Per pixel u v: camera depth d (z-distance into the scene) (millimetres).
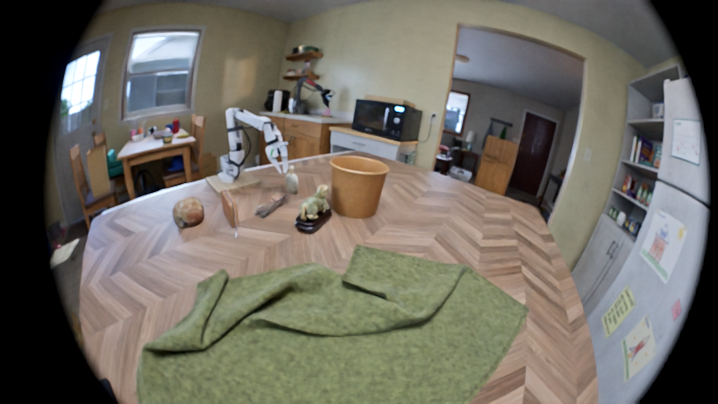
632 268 344
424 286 375
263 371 173
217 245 367
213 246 359
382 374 208
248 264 349
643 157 618
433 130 1855
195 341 151
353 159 697
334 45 2157
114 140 901
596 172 1096
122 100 848
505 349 240
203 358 148
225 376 142
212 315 207
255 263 357
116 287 131
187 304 213
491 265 475
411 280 397
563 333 245
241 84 2306
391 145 1638
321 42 2242
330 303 306
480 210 830
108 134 791
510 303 344
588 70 898
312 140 2021
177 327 163
